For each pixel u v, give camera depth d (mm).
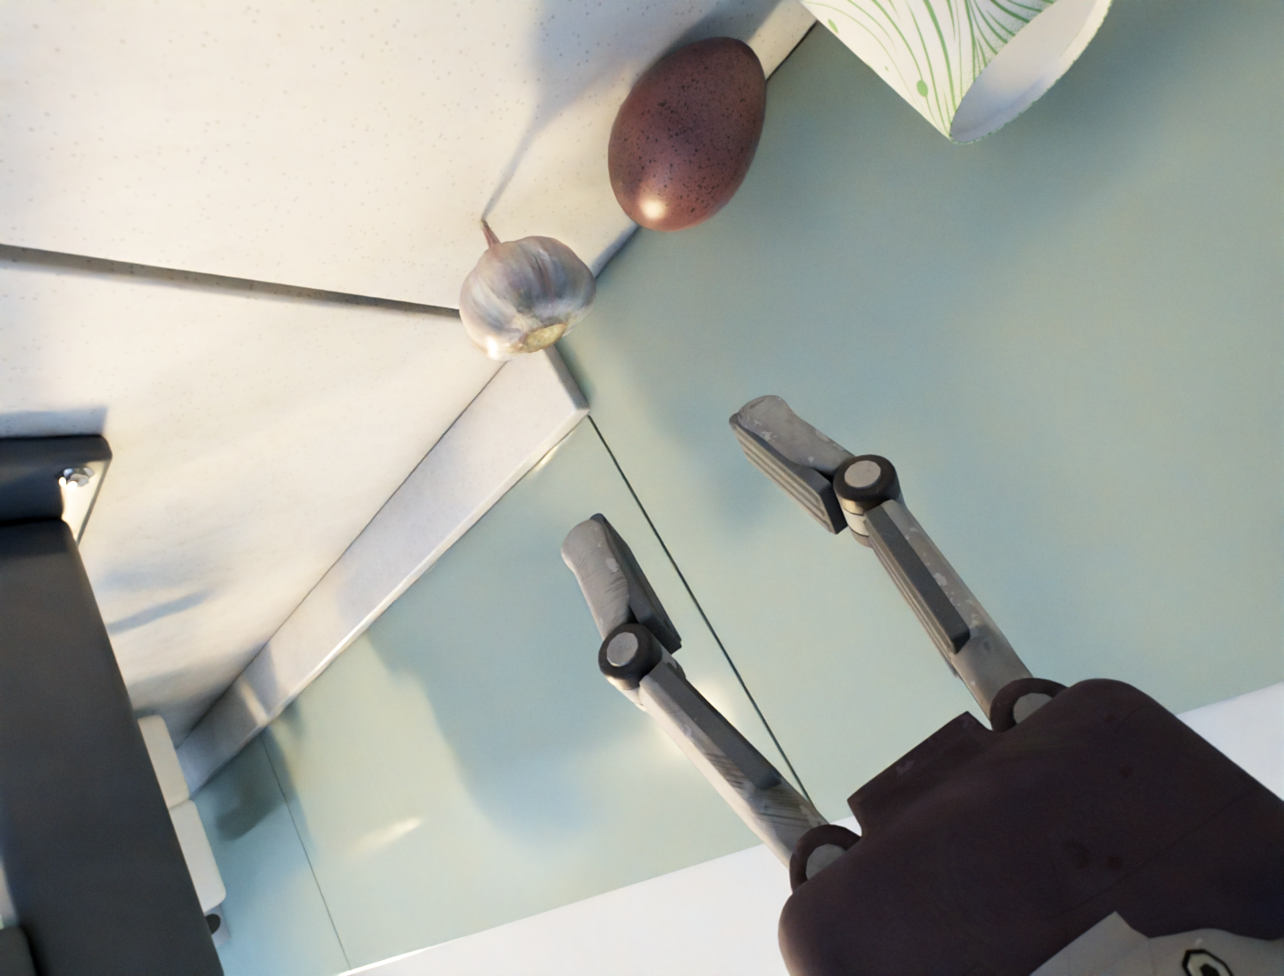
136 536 373
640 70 265
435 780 532
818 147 297
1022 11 178
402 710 548
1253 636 231
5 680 257
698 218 274
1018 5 178
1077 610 261
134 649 505
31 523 291
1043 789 72
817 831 88
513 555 447
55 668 269
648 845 408
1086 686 78
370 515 511
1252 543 228
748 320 327
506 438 418
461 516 453
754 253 321
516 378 407
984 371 269
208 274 256
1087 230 244
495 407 421
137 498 343
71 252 212
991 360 267
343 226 258
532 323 261
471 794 507
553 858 460
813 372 311
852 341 299
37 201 194
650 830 405
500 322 257
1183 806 66
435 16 206
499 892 501
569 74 250
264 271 258
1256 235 218
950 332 275
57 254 219
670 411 360
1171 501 239
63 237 207
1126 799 69
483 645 477
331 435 384
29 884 233
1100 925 63
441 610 501
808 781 338
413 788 553
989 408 270
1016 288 259
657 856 404
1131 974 59
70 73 171
